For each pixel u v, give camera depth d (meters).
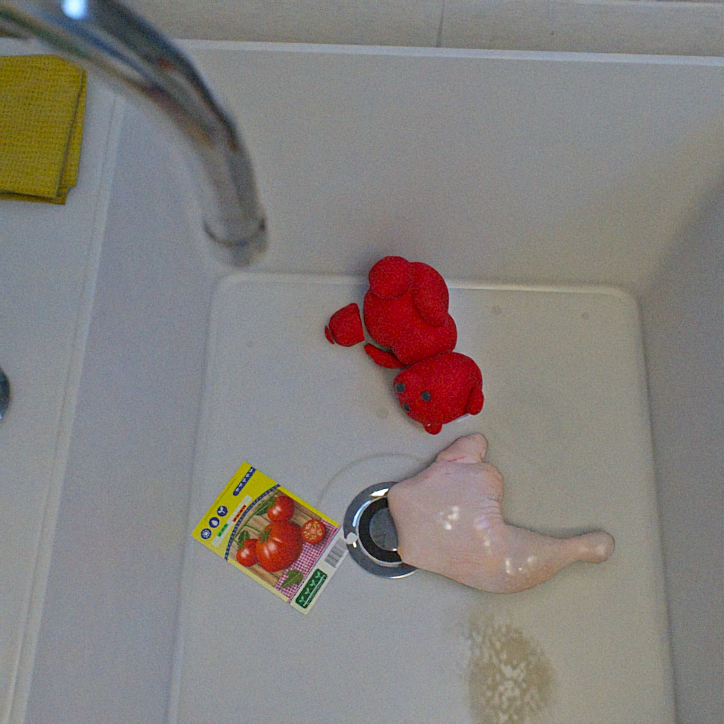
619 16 0.680
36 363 0.572
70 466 0.555
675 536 0.808
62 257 0.600
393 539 0.840
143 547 0.708
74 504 0.563
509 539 0.803
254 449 0.875
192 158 0.302
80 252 0.602
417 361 0.856
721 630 0.709
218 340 0.918
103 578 0.617
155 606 0.743
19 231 0.608
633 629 0.814
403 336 0.845
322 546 0.839
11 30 0.250
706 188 0.773
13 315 0.584
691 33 0.693
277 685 0.794
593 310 0.933
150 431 0.722
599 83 0.684
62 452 0.550
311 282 0.943
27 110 0.630
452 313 0.931
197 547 0.839
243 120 0.735
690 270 0.809
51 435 0.554
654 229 0.848
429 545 0.811
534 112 0.715
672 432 0.828
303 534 0.842
